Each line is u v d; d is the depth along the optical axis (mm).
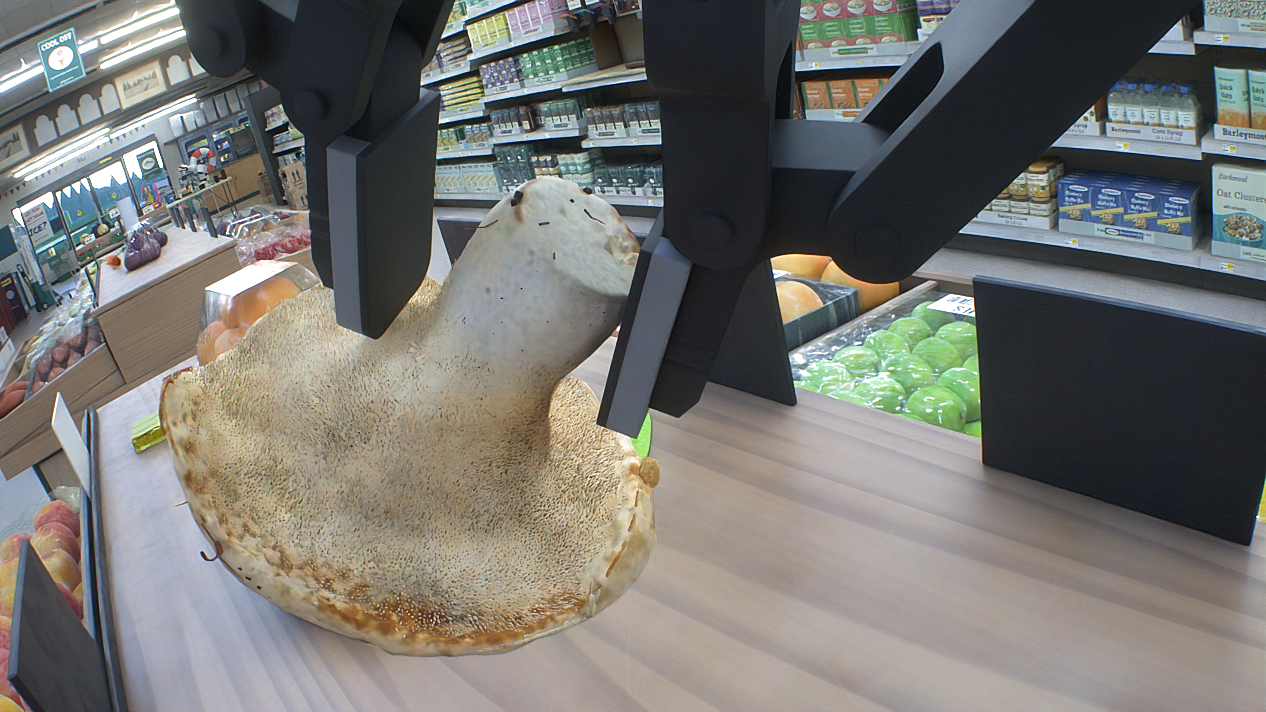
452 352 121
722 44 73
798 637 320
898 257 88
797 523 388
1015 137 74
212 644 402
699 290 107
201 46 93
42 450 1765
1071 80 68
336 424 128
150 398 880
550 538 140
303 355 137
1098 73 66
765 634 327
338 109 96
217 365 129
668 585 371
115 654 399
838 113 3374
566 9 4681
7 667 525
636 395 118
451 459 129
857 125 97
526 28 4894
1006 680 266
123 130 16416
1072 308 307
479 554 134
